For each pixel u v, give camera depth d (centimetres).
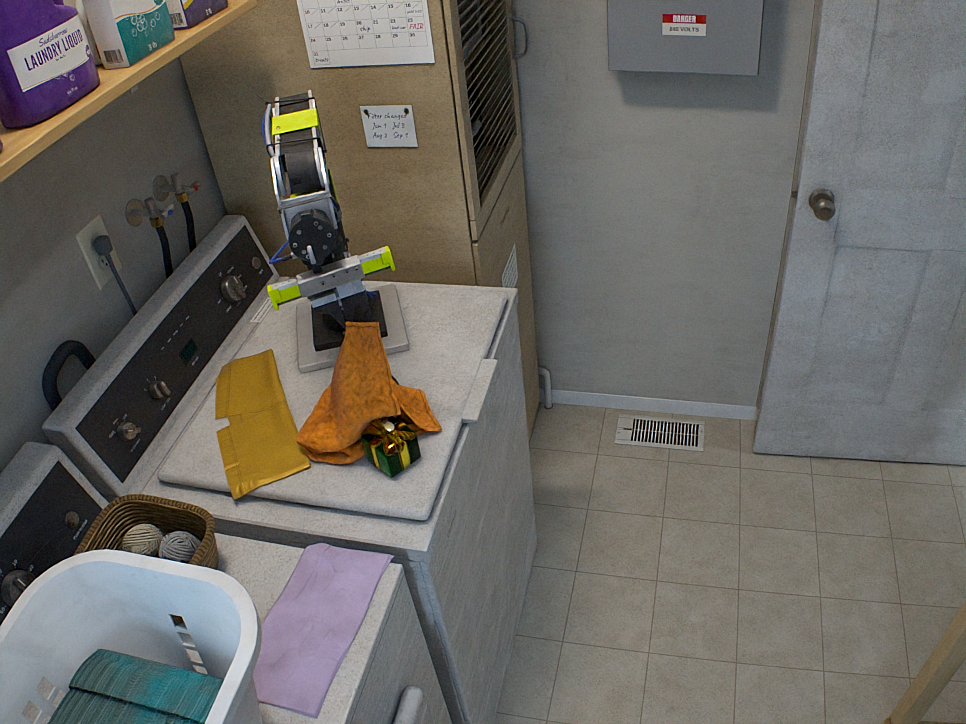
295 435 129.9
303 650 102.4
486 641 164.0
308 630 104.8
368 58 142.5
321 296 111.2
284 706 96.0
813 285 197.4
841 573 206.2
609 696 186.7
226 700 72.3
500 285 191.6
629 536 223.7
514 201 199.2
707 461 242.6
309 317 154.3
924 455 229.1
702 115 190.6
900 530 214.5
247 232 165.5
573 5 179.1
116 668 86.0
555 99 196.7
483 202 169.1
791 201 199.9
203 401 144.8
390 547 116.1
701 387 250.7
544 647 198.9
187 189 149.4
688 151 198.1
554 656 196.7
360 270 103.8
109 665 86.7
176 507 112.9
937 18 146.7
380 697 107.1
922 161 168.8
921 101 159.5
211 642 90.5
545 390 261.7
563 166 209.3
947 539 209.9
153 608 89.6
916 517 217.3
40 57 88.2
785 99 182.5
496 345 149.5
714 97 186.7
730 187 202.1
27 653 81.4
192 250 161.4
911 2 145.9
